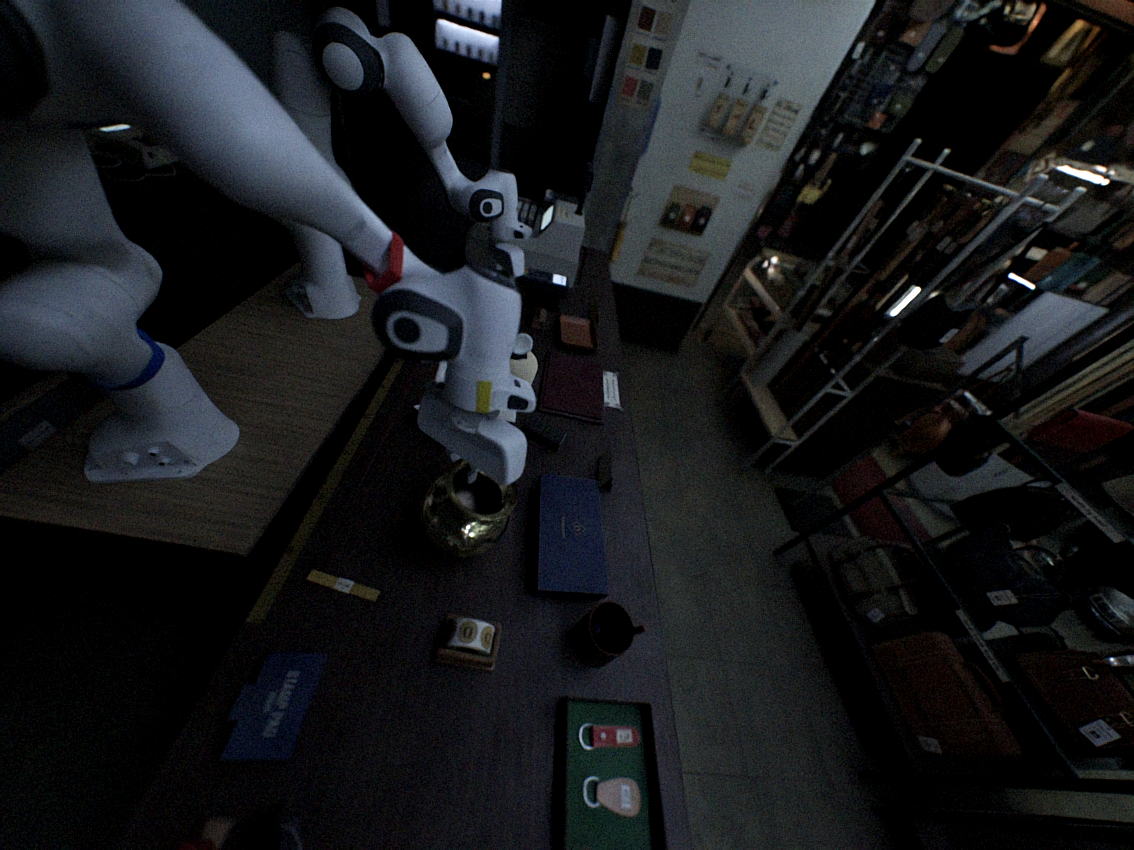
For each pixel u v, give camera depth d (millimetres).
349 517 640
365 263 496
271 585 547
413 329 421
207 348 921
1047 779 905
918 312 1382
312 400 885
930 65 1984
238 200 370
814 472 2319
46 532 690
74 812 901
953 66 5398
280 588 547
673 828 467
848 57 1953
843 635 1670
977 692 1125
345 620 538
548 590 589
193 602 1228
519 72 2155
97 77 308
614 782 477
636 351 2915
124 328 517
